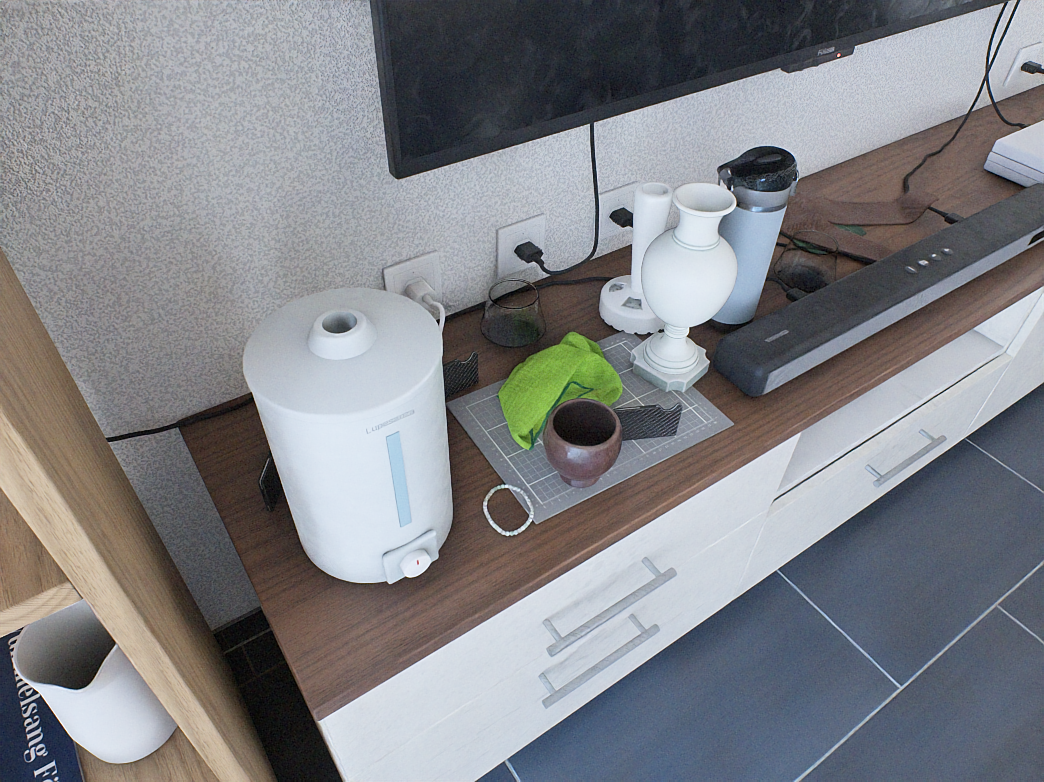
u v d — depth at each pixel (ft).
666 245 2.885
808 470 3.829
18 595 1.491
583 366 3.252
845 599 4.467
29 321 2.098
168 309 2.774
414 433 2.140
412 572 2.456
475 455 2.970
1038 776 3.763
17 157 2.211
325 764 3.740
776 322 3.305
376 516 2.277
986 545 4.766
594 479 2.856
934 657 4.212
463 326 3.553
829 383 3.314
